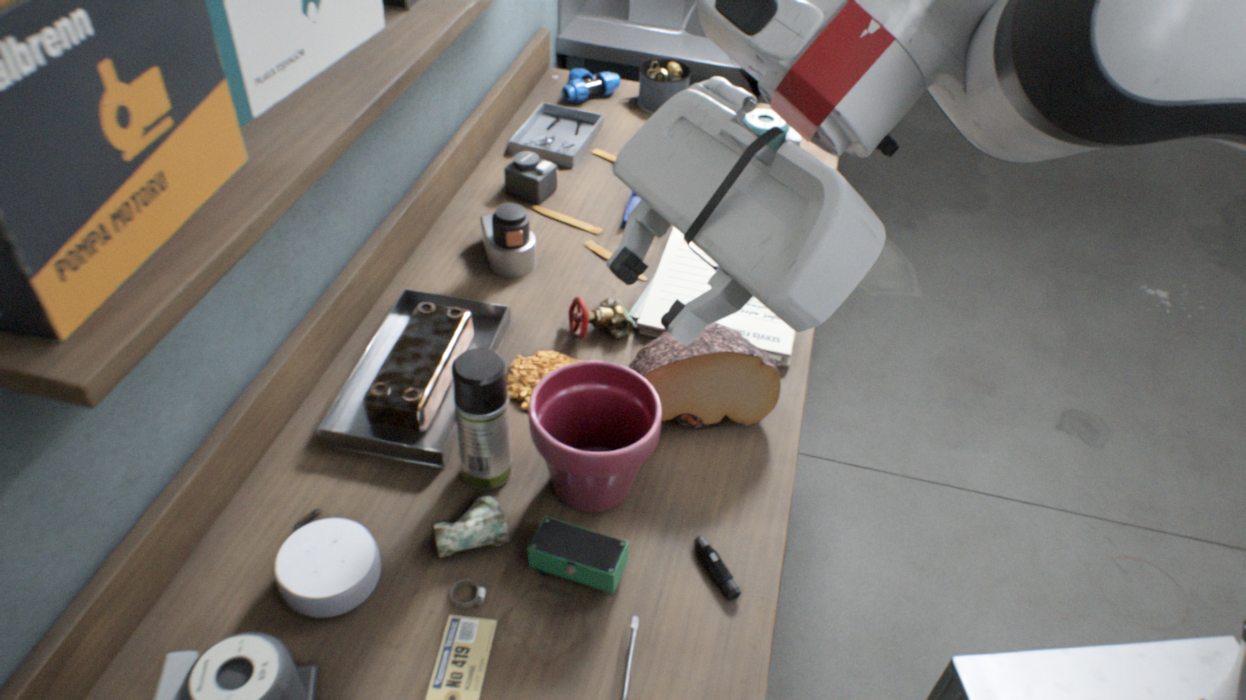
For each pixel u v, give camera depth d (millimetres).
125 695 794
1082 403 2461
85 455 755
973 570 2022
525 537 950
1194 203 3310
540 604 892
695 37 1907
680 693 832
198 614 857
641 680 839
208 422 921
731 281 472
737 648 871
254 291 956
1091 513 2171
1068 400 2466
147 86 500
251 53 634
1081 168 3451
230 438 932
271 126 651
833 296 448
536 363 1128
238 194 583
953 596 1967
